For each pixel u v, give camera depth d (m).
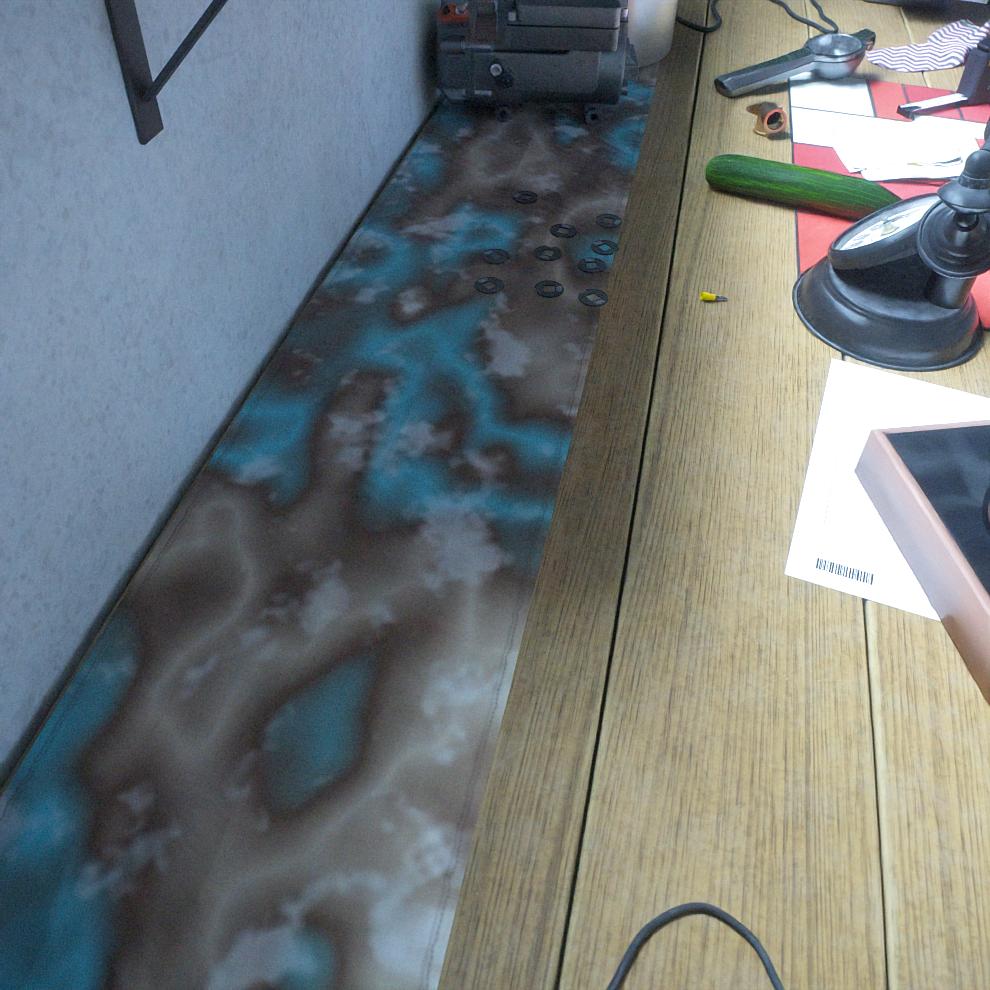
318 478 0.599
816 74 1.093
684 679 0.496
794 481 0.606
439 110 1.016
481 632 0.515
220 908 0.404
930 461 0.561
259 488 0.592
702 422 0.647
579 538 0.567
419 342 0.706
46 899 0.404
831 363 0.699
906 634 0.519
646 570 0.550
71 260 0.442
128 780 0.447
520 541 0.564
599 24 0.897
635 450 0.625
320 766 0.455
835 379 0.685
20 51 0.379
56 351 0.444
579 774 0.456
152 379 0.539
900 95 1.080
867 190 0.829
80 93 0.424
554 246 0.810
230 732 0.467
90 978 0.381
